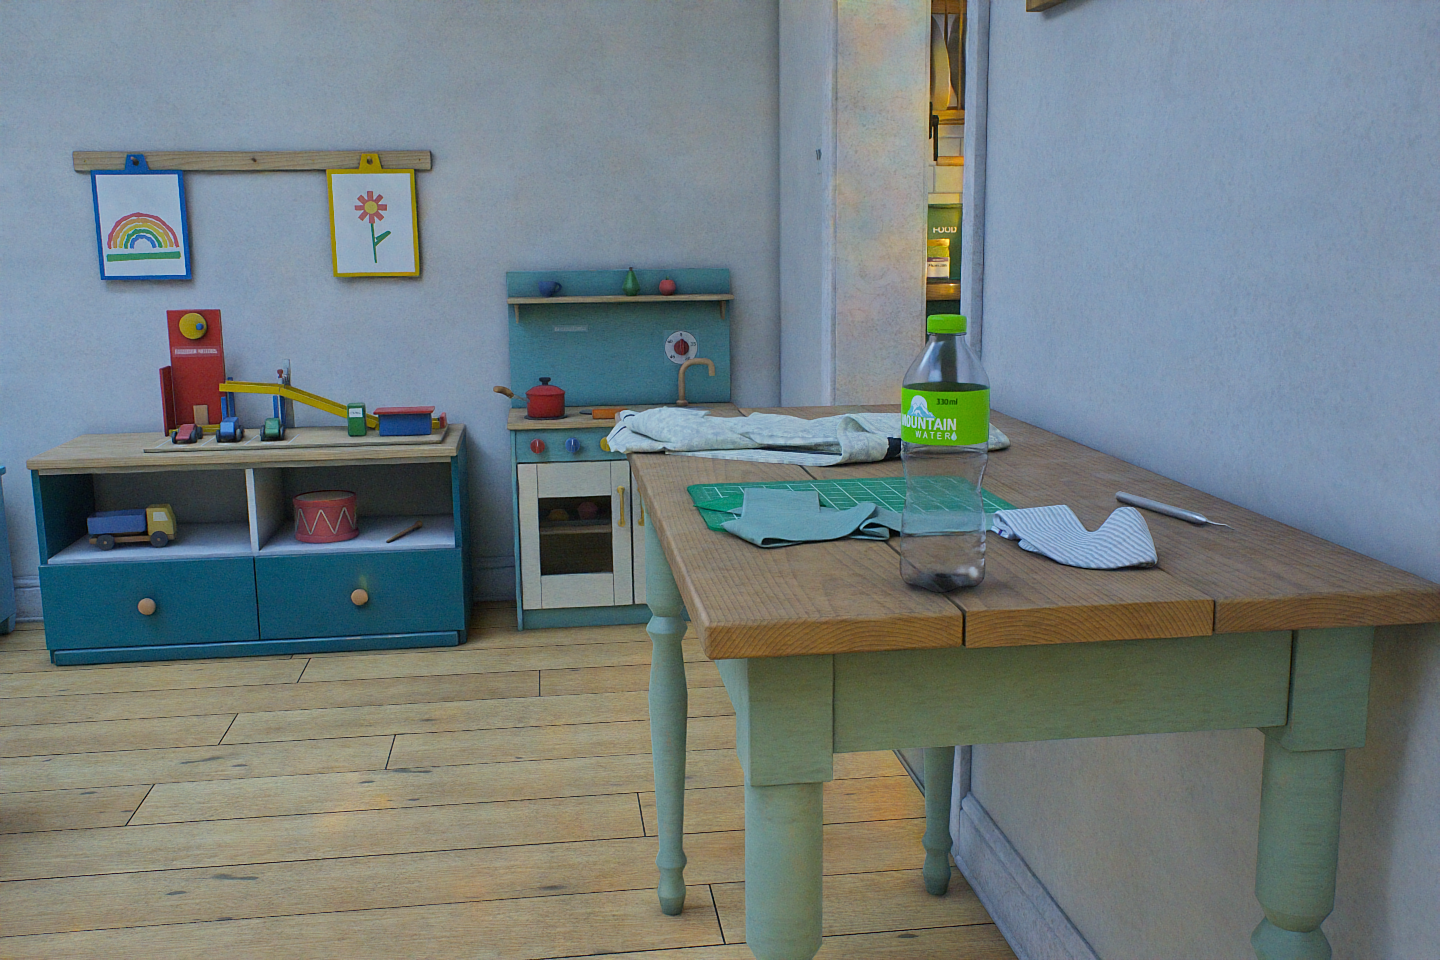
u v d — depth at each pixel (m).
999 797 2.094
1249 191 1.299
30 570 3.721
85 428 3.673
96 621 3.337
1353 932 1.172
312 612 3.403
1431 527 1.049
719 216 3.794
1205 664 1.032
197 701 3.079
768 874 1.018
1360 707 1.051
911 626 0.952
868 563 1.093
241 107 3.578
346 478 3.755
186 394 3.574
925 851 2.299
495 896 2.161
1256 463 1.303
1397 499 1.090
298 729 2.897
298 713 2.993
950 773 2.110
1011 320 1.966
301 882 2.215
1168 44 1.453
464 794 2.552
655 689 2.020
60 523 3.412
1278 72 1.242
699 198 3.778
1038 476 1.463
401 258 3.676
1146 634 0.977
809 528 1.197
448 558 3.424
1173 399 1.470
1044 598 0.985
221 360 3.570
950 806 2.130
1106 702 1.027
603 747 2.777
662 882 2.088
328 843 2.355
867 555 1.120
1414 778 1.081
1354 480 1.147
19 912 2.129
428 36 3.607
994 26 1.995
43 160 3.538
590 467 3.529
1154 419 1.517
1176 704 1.035
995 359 2.041
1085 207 1.687
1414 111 1.053
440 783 2.605
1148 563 1.066
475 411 3.803
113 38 3.507
